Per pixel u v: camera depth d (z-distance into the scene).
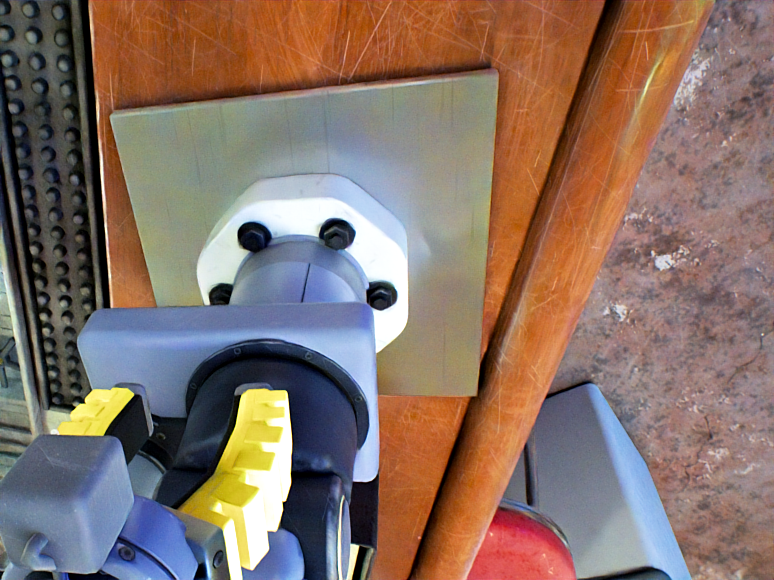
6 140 0.582
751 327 1.639
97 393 0.254
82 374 0.736
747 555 2.059
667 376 1.763
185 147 0.524
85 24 0.517
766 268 1.550
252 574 0.298
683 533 2.061
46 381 0.747
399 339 0.586
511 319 0.555
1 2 0.515
